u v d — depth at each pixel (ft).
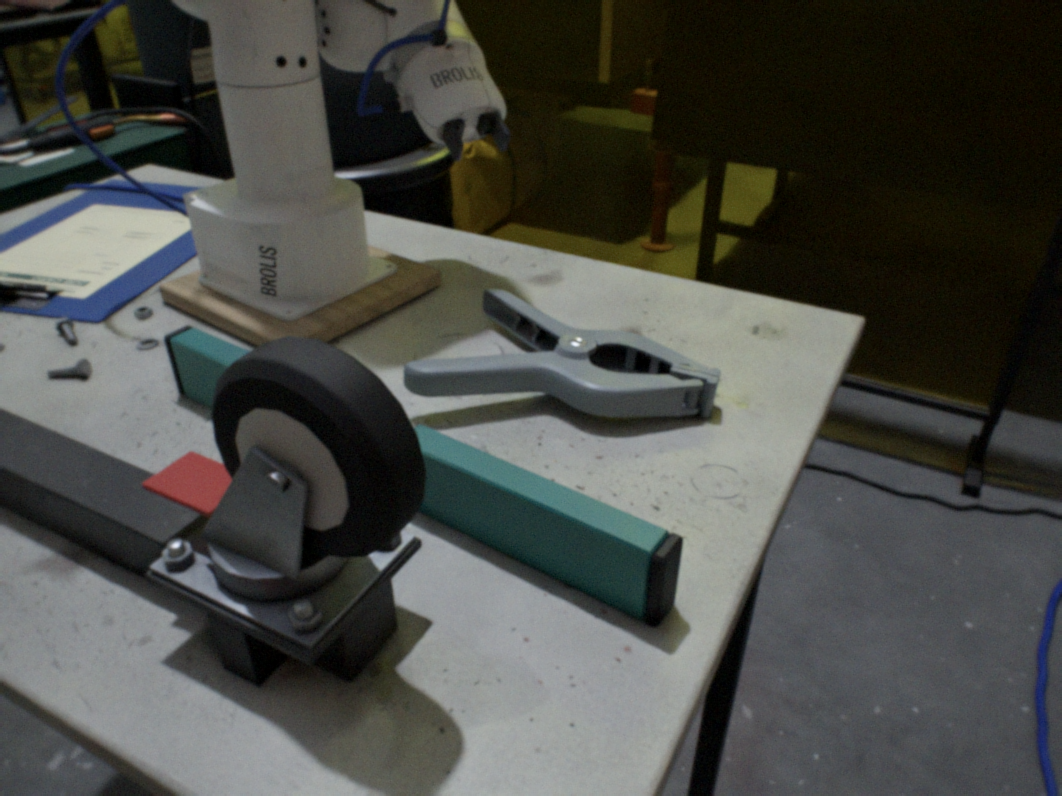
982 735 4.124
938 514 5.500
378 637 1.358
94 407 1.988
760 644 4.602
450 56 2.194
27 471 1.571
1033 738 4.109
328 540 1.168
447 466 1.539
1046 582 4.985
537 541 1.487
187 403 2.001
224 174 6.171
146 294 2.498
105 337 2.276
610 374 1.902
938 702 4.285
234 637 1.267
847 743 4.089
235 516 1.216
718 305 2.425
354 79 3.794
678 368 1.936
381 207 4.023
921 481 5.788
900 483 5.771
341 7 2.109
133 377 2.102
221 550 1.275
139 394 2.035
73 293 2.480
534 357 1.949
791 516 5.488
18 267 2.637
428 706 1.288
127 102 6.225
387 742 1.236
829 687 4.364
